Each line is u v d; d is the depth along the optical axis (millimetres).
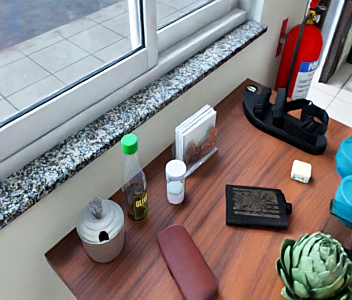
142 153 848
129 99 770
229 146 843
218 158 812
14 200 561
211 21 992
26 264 674
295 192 740
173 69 866
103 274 600
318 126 773
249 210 676
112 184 799
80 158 633
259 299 572
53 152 643
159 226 673
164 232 633
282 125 844
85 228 560
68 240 647
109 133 685
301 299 537
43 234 678
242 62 1105
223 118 922
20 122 578
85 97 674
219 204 714
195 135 734
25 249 654
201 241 650
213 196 729
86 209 576
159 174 772
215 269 610
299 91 1294
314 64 1232
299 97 1313
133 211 651
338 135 878
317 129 777
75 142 664
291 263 547
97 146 657
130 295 574
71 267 608
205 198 725
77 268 607
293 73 1255
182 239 619
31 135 607
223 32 999
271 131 864
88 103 687
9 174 597
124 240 649
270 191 714
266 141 858
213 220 685
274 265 617
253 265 616
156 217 688
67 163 623
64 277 595
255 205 684
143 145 836
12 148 587
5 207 551
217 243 647
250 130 888
